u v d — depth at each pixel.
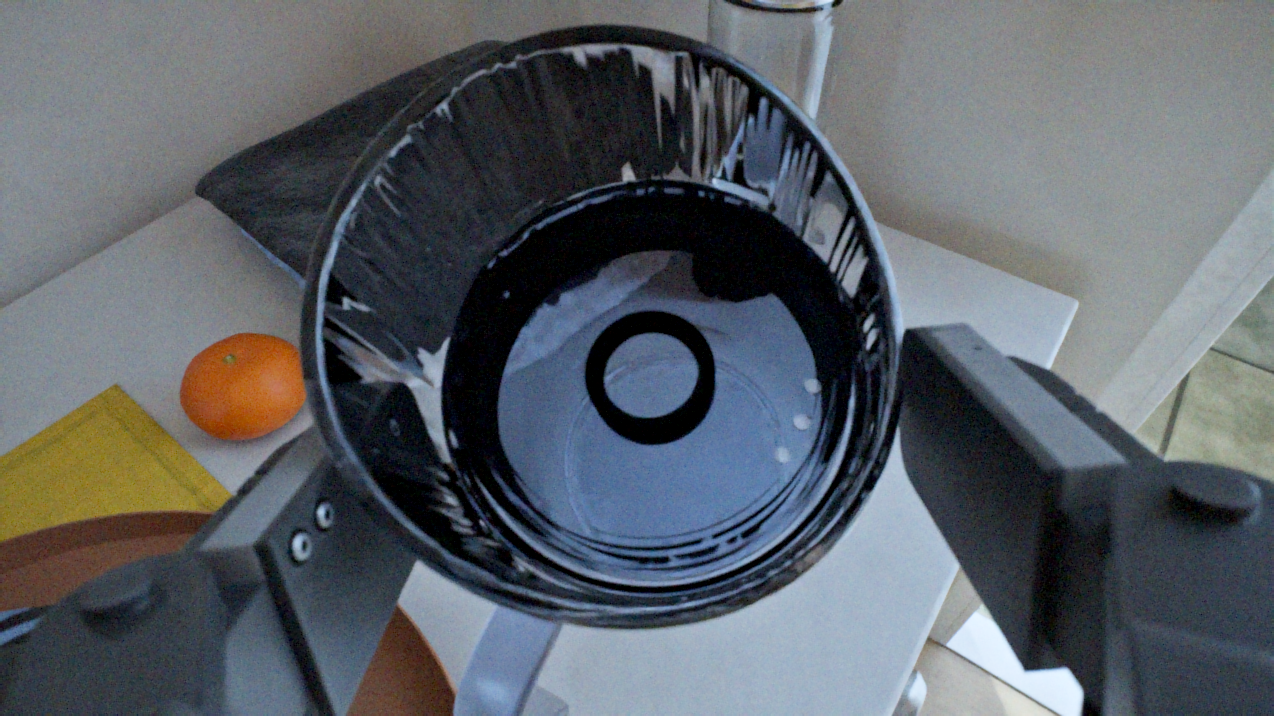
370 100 0.446
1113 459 0.060
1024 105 0.390
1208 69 0.333
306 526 0.070
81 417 0.350
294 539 0.067
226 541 0.065
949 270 0.408
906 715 0.324
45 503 0.321
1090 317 0.445
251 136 0.494
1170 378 0.560
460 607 0.289
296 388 0.334
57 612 0.056
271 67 0.484
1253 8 0.311
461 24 0.600
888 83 0.426
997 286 0.399
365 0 0.519
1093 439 0.063
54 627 0.055
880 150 0.457
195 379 0.319
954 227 0.461
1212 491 0.051
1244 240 0.469
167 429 0.346
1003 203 0.432
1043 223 0.425
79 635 0.053
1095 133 0.378
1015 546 0.067
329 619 0.072
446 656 0.277
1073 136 0.385
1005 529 0.069
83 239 0.436
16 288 0.419
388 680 0.269
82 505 0.320
